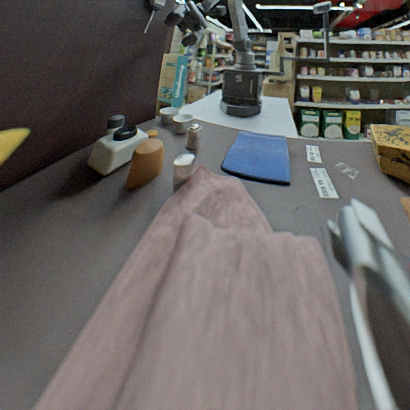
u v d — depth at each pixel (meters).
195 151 0.240
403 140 0.200
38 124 0.176
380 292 0.079
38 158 0.181
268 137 0.309
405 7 4.314
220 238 0.105
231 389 0.079
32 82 0.170
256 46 7.336
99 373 0.086
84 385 0.085
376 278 0.080
